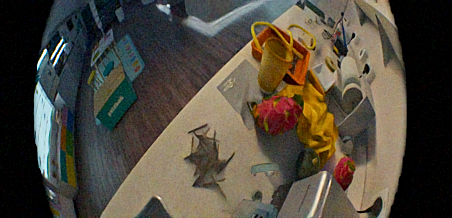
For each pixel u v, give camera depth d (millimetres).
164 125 1274
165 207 213
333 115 286
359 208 99
